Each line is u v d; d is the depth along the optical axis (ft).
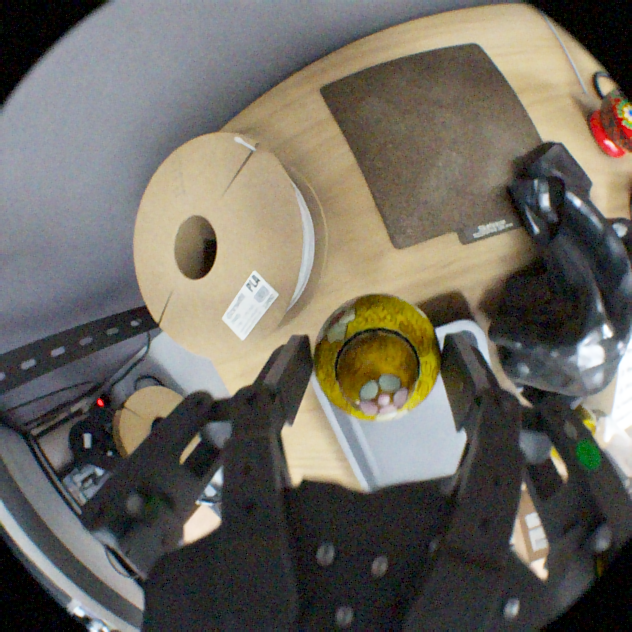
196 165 0.532
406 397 0.263
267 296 0.566
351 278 0.712
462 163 0.514
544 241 0.435
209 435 0.233
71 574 0.213
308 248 0.673
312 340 0.805
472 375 0.221
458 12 0.296
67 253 0.748
